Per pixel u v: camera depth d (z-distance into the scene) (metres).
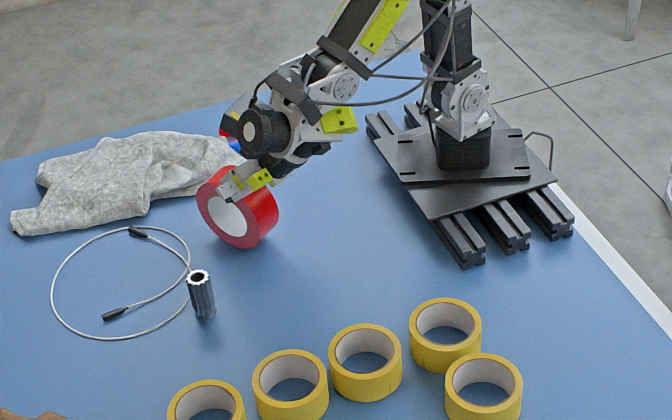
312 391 1.289
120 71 3.512
